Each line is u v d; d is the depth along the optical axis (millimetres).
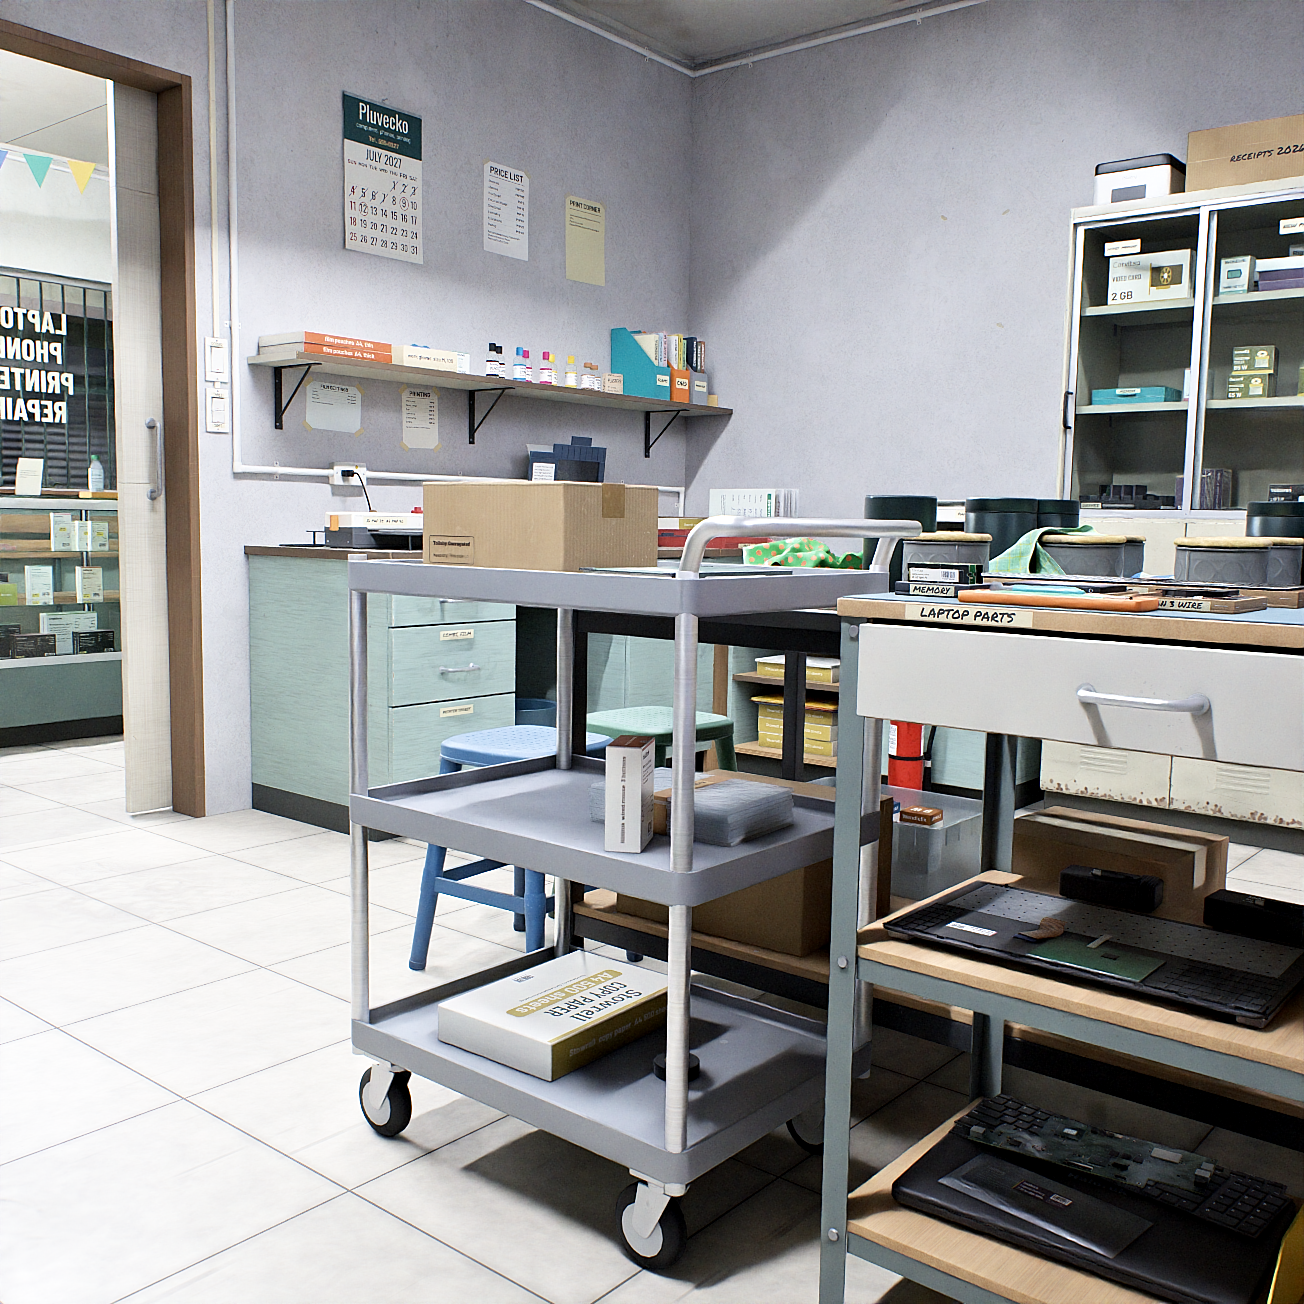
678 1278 1484
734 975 1989
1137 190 3691
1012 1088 2003
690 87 5102
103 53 3288
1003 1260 1287
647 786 1585
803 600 1523
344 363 3653
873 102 4611
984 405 4421
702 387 4939
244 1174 1700
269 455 3764
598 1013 1747
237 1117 1860
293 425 3818
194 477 3578
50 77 5446
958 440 4492
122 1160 1731
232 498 3682
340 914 2813
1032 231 4271
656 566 1766
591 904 2200
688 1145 1489
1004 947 1279
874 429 4700
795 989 1918
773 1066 1710
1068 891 1497
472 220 4288
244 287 3657
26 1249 1518
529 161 4466
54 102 5780
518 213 4444
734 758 2781
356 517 3471
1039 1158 1429
